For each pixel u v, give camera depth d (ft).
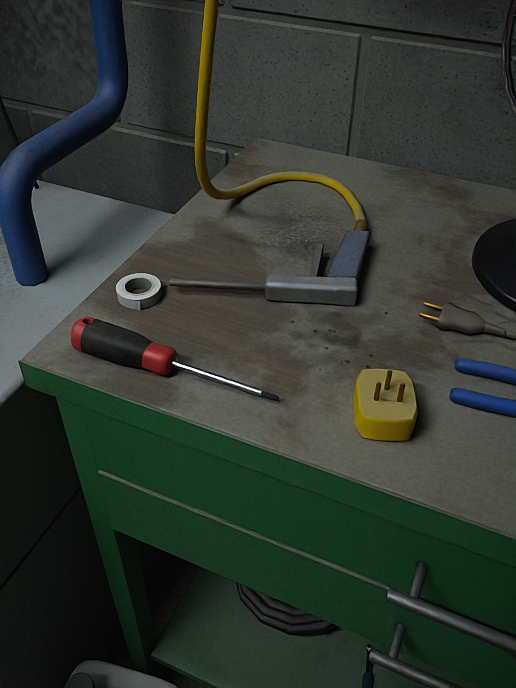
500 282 2.217
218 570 2.342
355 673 3.402
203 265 2.363
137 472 2.147
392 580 1.914
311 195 2.762
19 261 2.710
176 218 2.606
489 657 1.953
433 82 2.761
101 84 2.941
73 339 1.941
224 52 3.066
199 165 2.241
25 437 2.486
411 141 2.958
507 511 1.593
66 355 1.993
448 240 2.511
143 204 3.856
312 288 2.152
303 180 2.850
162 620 4.196
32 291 2.769
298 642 3.519
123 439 2.054
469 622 1.664
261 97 3.129
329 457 1.711
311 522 1.902
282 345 2.041
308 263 2.381
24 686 3.037
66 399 1.991
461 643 1.969
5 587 2.651
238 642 3.515
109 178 3.841
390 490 1.637
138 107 3.456
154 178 3.700
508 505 1.606
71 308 2.686
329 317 2.144
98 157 3.777
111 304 2.184
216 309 2.172
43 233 3.113
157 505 2.231
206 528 2.187
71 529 3.029
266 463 1.763
